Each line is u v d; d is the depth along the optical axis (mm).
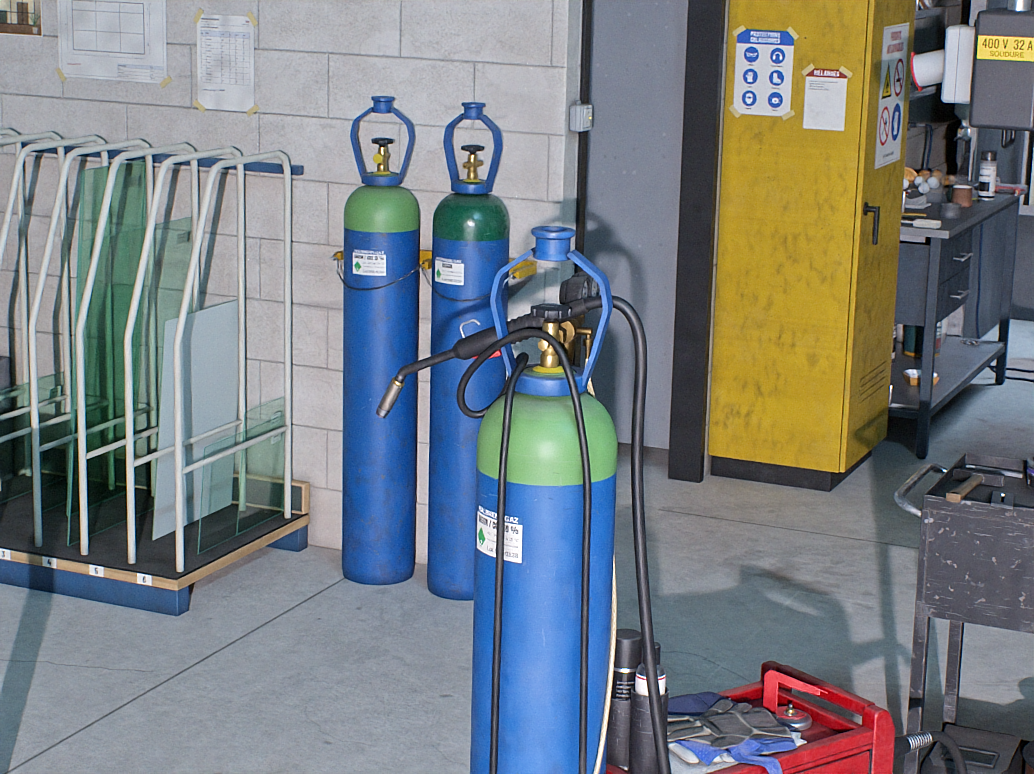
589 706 3377
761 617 6211
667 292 7664
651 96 7539
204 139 6650
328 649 5859
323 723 5336
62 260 6839
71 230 6938
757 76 7352
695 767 3579
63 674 5628
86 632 5949
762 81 7348
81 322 6104
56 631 5952
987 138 9892
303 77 6455
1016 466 4777
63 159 6767
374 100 6156
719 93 7331
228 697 5494
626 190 7652
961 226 7996
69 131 6862
